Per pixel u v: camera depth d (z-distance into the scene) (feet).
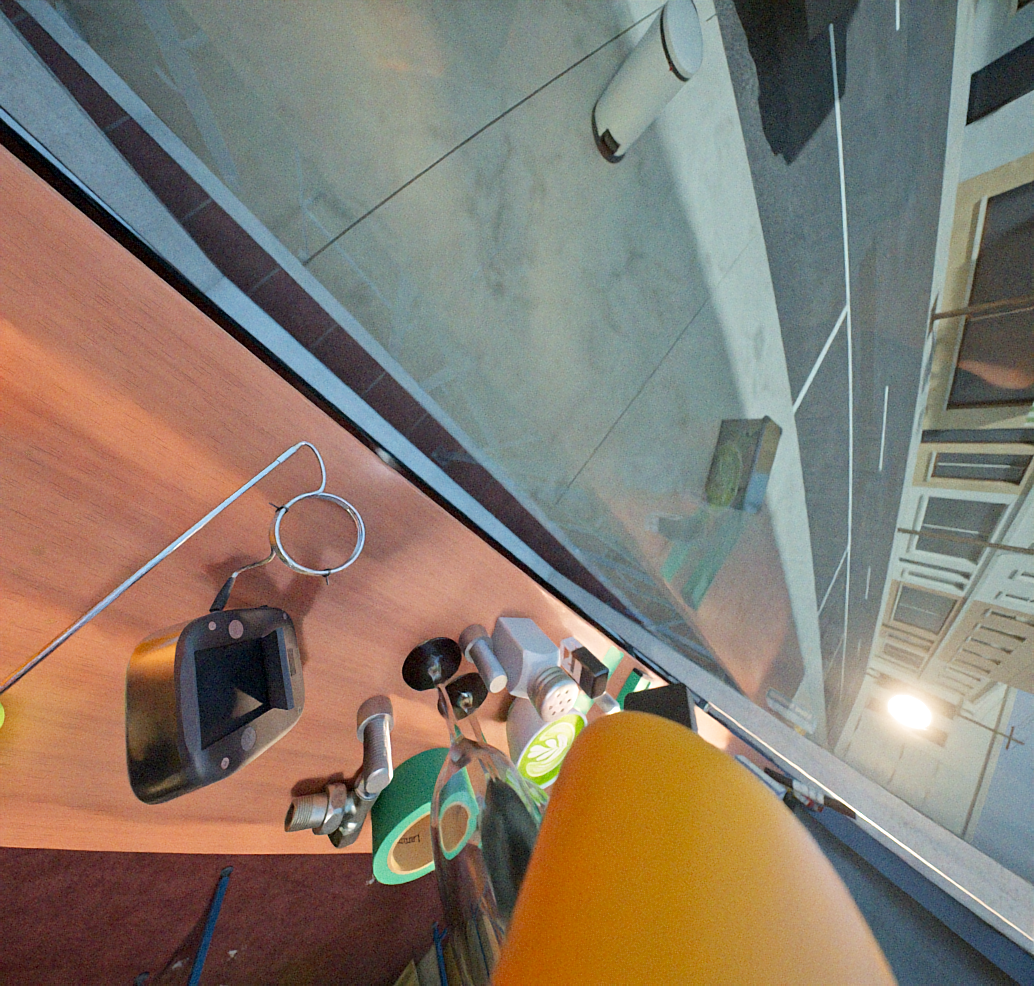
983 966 6.078
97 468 0.453
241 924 3.900
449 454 3.793
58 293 0.398
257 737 0.439
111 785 0.526
